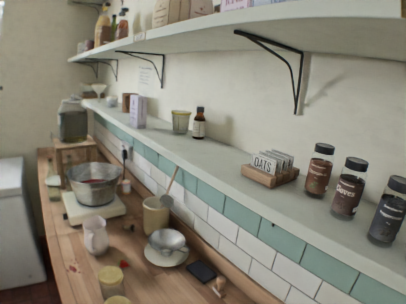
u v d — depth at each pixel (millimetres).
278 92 583
